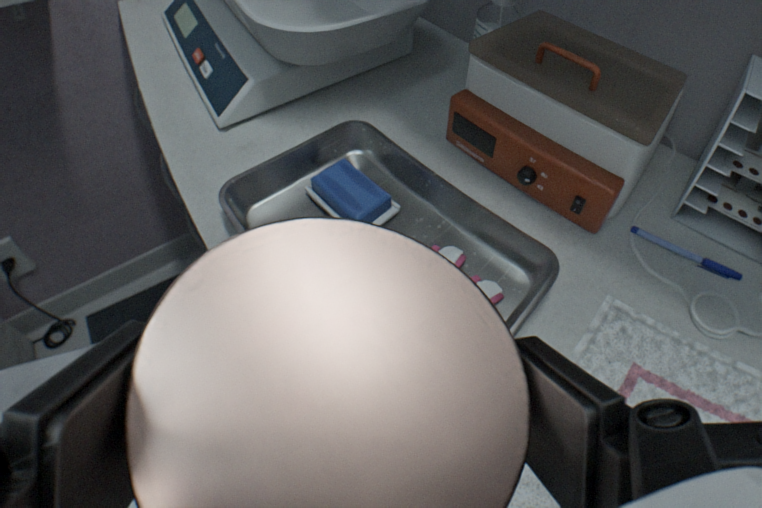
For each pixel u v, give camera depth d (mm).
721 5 499
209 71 453
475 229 374
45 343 429
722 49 510
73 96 540
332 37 421
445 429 50
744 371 247
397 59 661
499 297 304
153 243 756
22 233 439
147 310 624
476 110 450
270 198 350
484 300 77
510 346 69
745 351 270
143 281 714
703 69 531
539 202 438
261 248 65
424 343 64
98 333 506
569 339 283
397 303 69
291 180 377
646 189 482
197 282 52
